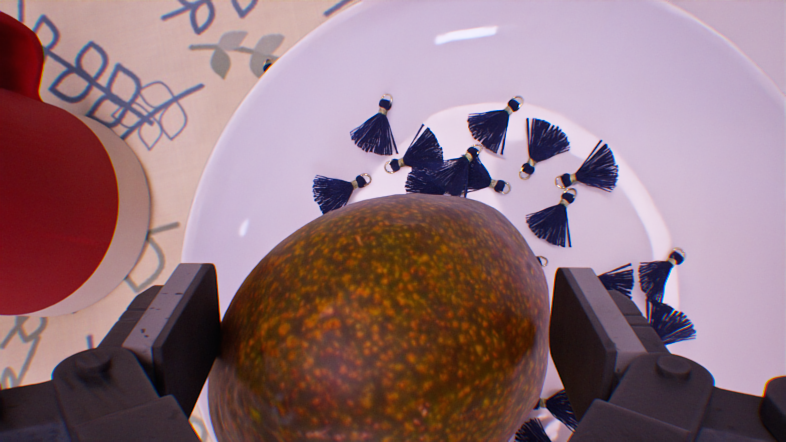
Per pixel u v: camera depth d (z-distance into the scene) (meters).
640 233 0.269
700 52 0.242
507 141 0.278
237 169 0.258
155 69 0.306
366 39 0.260
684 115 0.257
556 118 0.275
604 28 0.254
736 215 0.254
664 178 0.266
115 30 0.309
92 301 0.288
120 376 0.104
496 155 0.278
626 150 0.270
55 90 0.309
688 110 0.255
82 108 0.307
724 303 0.256
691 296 0.262
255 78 0.300
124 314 0.132
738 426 0.103
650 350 0.122
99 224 0.258
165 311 0.125
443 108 0.279
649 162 0.268
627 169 0.271
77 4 0.313
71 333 0.297
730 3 0.284
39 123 0.236
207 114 0.301
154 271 0.296
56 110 0.262
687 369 0.105
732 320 0.253
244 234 0.265
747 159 0.247
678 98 0.256
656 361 0.110
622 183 0.271
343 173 0.280
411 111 0.279
